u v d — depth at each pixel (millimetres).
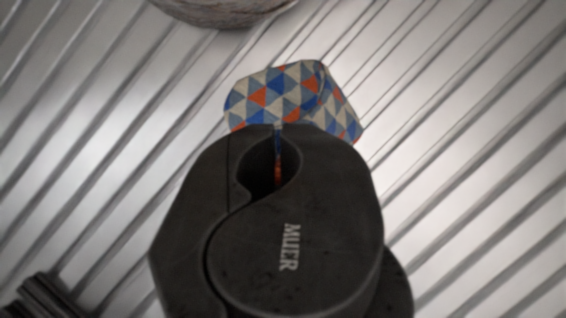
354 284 81
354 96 317
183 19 284
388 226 330
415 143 317
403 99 313
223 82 329
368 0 305
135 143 348
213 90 344
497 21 296
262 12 274
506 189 314
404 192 324
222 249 91
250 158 144
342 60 314
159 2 248
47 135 367
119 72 340
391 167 322
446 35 313
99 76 343
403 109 314
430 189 321
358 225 98
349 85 328
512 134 308
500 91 312
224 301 80
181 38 328
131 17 332
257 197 158
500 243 320
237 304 77
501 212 317
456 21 300
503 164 311
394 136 330
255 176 152
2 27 349
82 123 352
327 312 75
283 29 317
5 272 386
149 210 369
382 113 317
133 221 363
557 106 299
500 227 320
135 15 334
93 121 352
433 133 314
